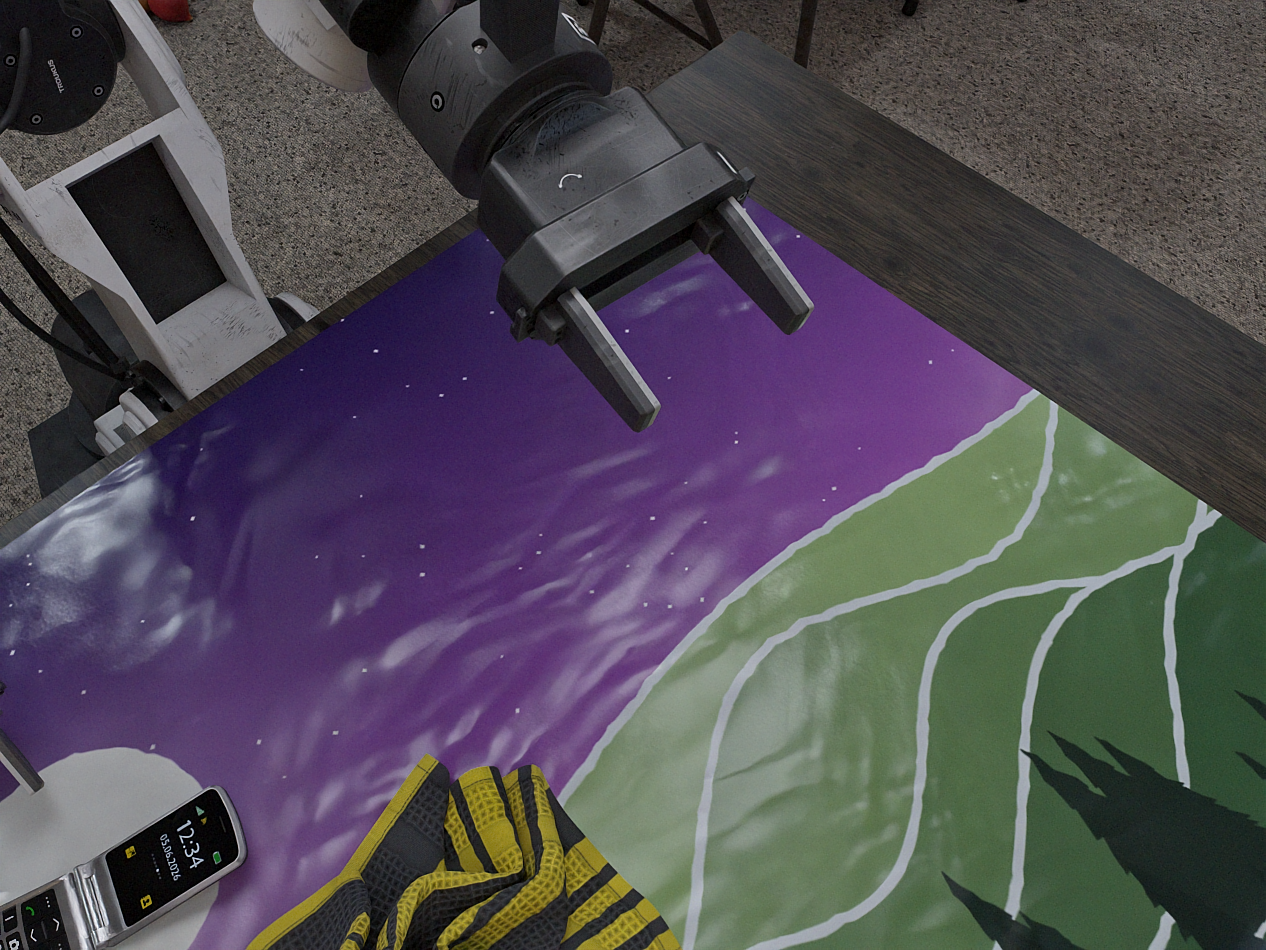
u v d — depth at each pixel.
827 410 0.923
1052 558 0.852
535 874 0.693
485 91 0.477
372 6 0.474
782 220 1.035
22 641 0.813
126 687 0.795
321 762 0.768
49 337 1.011
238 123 2.166
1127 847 0.740
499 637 0.817
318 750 0.772
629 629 0.820
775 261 0.500
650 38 2.304
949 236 1.027
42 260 1.980
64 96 0.887
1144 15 2.350
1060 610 0.830
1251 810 0.749
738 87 1.132
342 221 2.032
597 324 0.470
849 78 2.242
